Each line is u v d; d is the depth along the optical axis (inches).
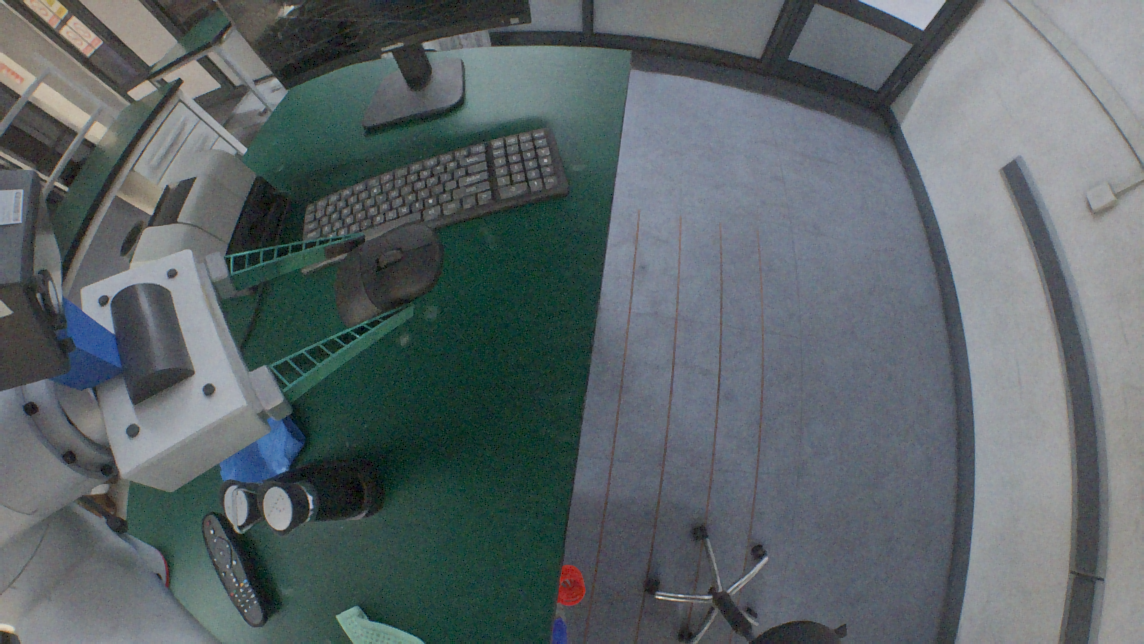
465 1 13.86
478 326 15.03
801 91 63.39
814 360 46.14
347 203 16.30
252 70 65.14
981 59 31.63
